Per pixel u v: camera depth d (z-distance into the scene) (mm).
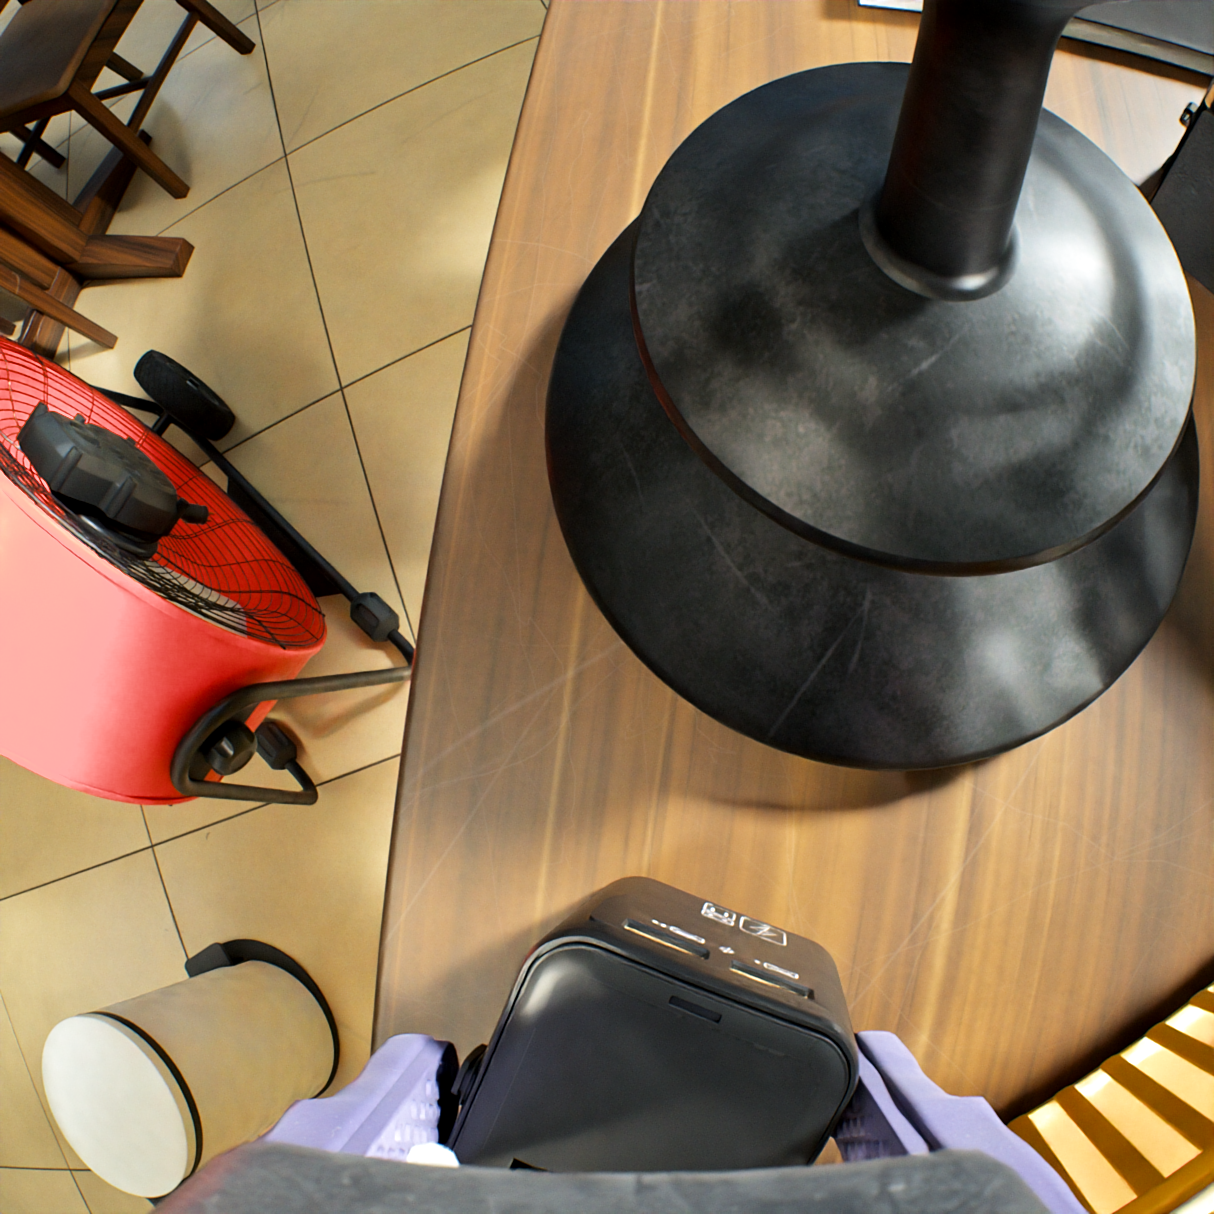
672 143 183
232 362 1442
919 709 136
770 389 101
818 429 99
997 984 146
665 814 163
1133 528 128
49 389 1072
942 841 152
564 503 158
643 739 166
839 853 156
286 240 1460
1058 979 143
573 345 160
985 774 152
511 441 180
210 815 1329
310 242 1446
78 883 1373
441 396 1341
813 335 96
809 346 96
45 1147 1330
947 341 91
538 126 191
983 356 91
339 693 1308
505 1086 109
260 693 846
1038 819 149
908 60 174
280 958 1262
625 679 168
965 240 82
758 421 102
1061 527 94
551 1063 108
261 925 1286
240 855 1308
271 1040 1072
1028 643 130
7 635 661
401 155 1436
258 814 1310
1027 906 147
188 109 1600
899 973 150
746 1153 101
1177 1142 127
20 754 703
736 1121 102
